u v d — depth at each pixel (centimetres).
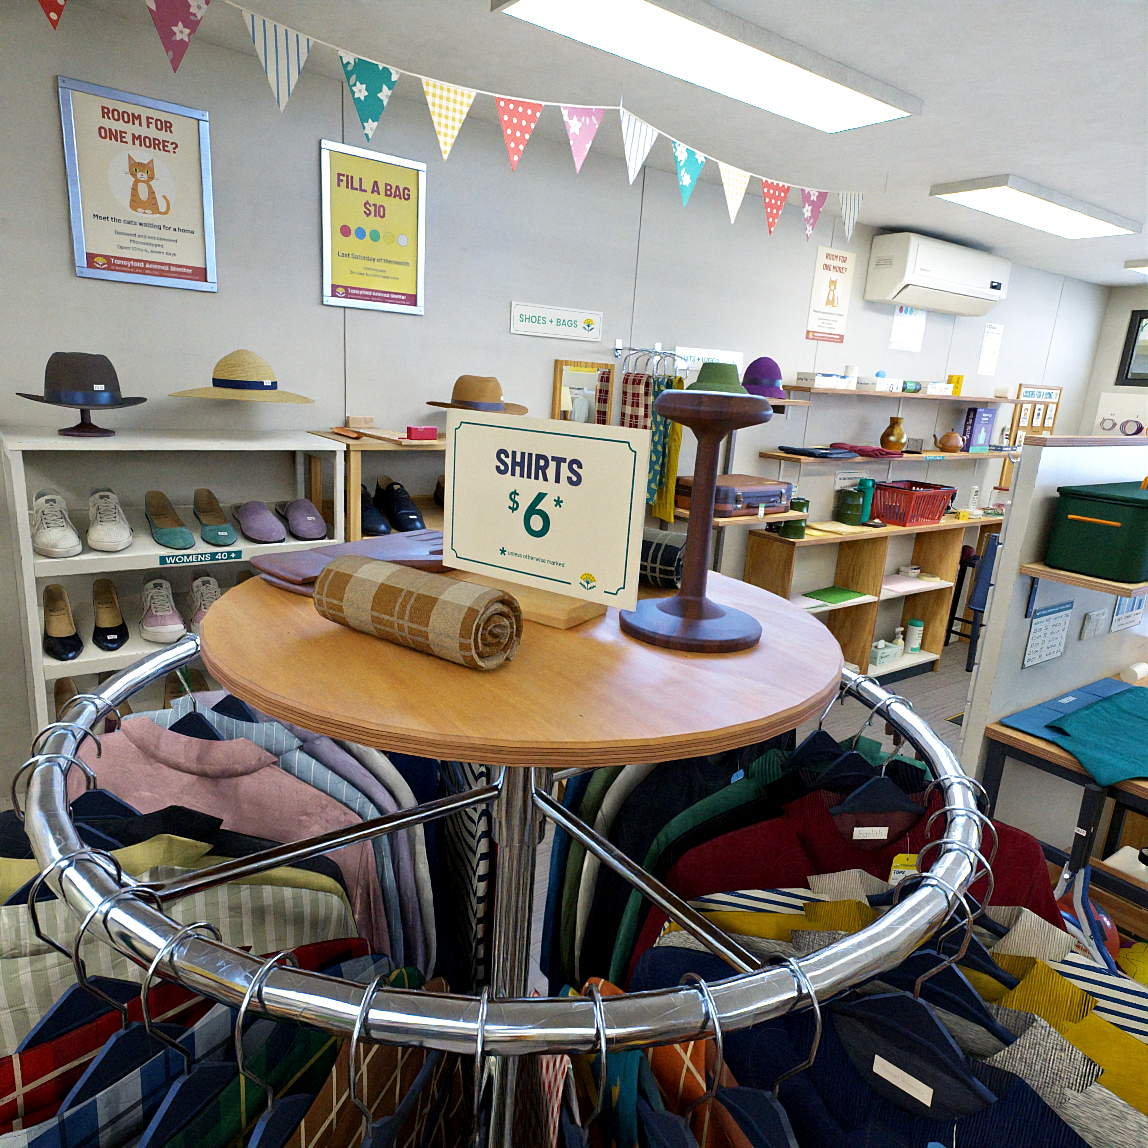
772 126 256.4
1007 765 210.9
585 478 67.2
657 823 96.6
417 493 288.8
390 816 68.9
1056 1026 60.0
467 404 264.0
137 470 234.4
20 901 60.3
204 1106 45.6
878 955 45.2
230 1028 52.6
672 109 246.4
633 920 87.0
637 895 86.6
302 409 258.0
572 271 305.7
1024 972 61.1
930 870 53.3
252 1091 48.6
